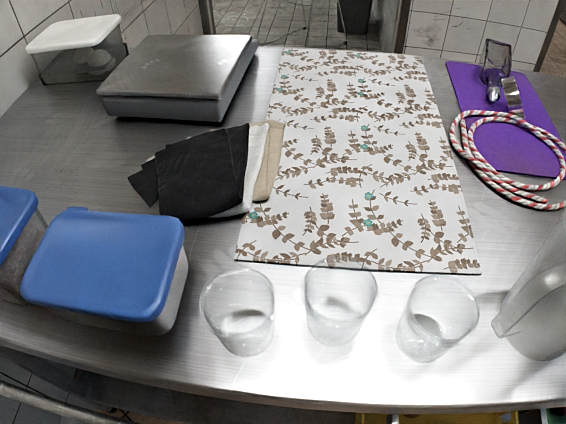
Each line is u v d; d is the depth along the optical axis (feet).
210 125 2.030
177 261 1.217
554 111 2.132
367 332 1.257
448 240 1.484
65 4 2.738
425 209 1.595
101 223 1.292
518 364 1.137
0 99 2.218
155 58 2.141
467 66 2.439
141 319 1.059
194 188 1.610
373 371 1.165
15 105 2.294
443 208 1.596
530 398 1.051
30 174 1.816
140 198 1.686
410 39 5.980
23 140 2.018
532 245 1.466
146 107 1.981
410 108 2.087
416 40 5.977
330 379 1.153
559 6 4.995
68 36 2.255
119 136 1.994
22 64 2.382
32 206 1.248
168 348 1.225
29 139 2.021
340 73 2.342
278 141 1.866
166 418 2.919
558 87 2.338
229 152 1.737
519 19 5.339
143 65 2.091
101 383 3.090
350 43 8.911
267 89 2.254
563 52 9.197
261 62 2.482
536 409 1.152
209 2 6.156
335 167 1.774
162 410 2.959
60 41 2.212
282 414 2.955
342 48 8.728
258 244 1.493
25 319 1.272
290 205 1.624
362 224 1.549
